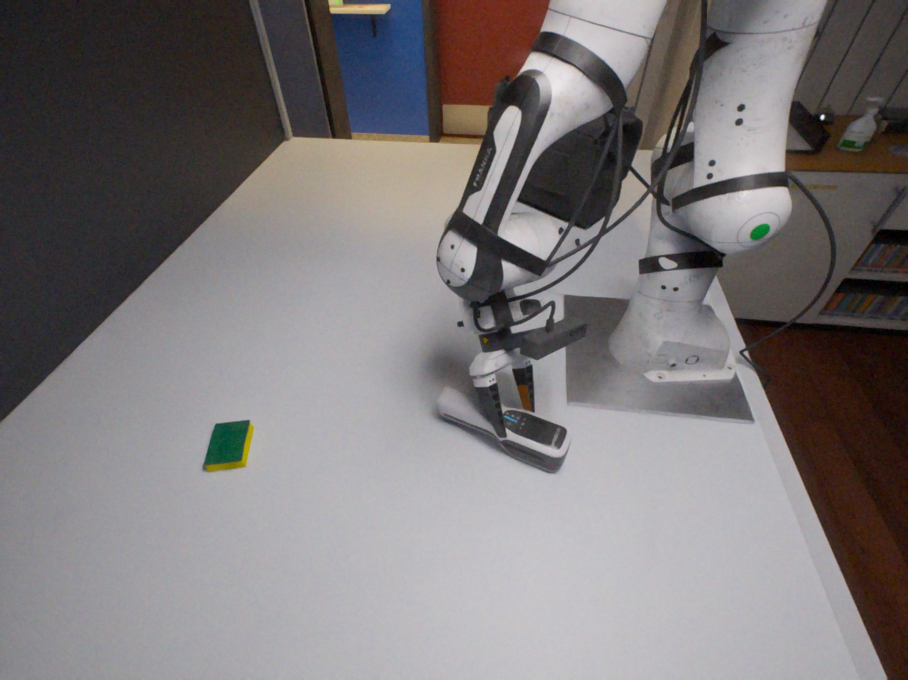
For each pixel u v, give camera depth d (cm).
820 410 186.3
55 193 89.2
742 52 51.8
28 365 87.0
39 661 57.7
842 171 162.9
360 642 58.0
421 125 364.7
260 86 152.5
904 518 155.5
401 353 92.9
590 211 119.9
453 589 62.0
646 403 81.5
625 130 110.8
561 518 68.4
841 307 206.9
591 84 46.5
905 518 155.5
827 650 56.6
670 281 73.7
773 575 62.5
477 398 77.0
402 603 60.9
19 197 83.0
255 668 56.4
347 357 92.5
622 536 66.4
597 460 75.0
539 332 62.9
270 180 147.9
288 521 69.1
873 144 169.5
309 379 88.6
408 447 77.5
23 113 82.6
